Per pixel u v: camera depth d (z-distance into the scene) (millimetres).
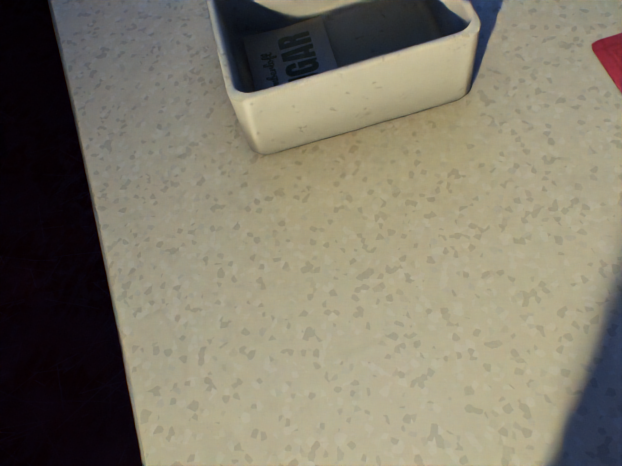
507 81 271
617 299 219
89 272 592
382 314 229
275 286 241
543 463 198
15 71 736
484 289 228
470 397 211
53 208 634
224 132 281
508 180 248
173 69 304
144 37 317
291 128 255
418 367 218
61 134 680
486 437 204
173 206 266
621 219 233
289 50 284
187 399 225
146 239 260
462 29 248
